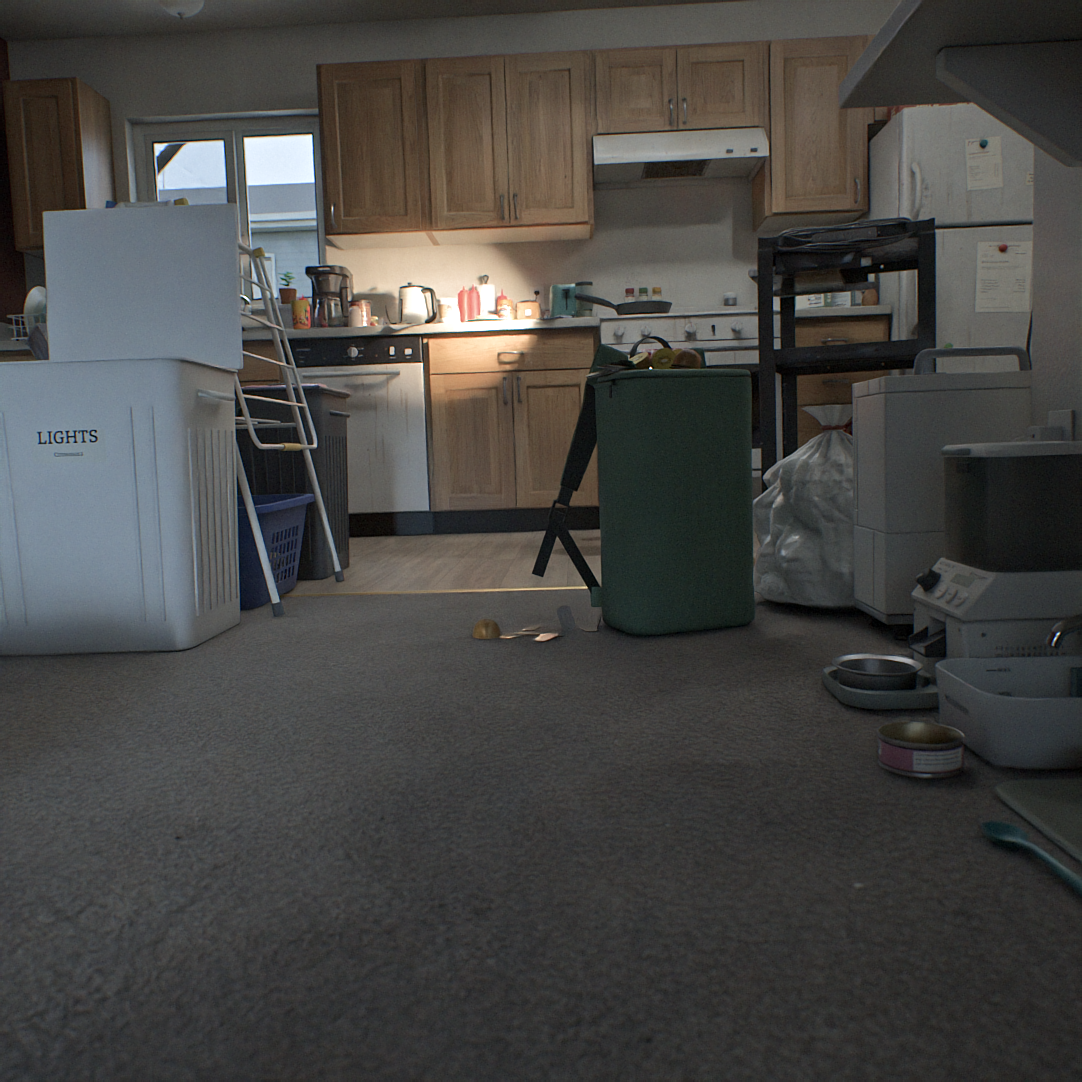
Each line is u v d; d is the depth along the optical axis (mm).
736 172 4575
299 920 747
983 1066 546
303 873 832
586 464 1923
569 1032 591
